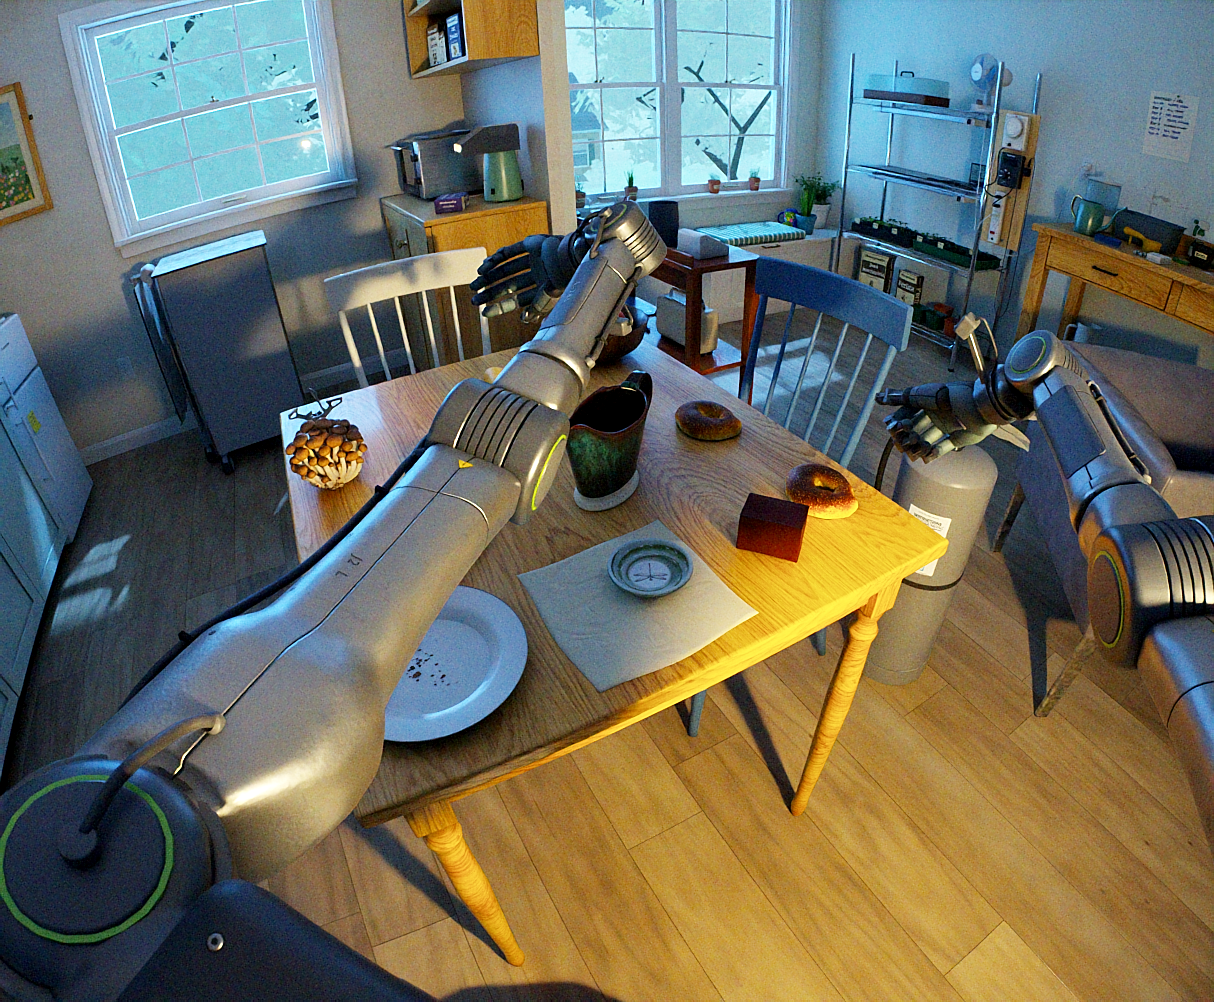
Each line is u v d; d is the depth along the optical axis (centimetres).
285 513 216.7
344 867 114.5
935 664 150.8
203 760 22.2
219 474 242.0
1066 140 224.2
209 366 217.5
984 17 229.5
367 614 33.3
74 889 15.1
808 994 92.2
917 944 96.7
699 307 183.0
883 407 262.8
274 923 13.5
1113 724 128.6
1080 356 132.3
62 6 157.4
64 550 203.8
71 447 219.3
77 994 12.8
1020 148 211.7
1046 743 127.7
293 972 12.4
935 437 77.8
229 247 209.8
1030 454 155.3
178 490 234.0
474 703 57.6
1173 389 129.0
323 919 105.1
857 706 142.9
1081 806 113.2
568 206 218.1
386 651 32.9
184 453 259.5
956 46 250.3
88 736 136.5
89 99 182.5
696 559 75.0
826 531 78.3
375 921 105.6
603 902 109.5
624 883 112.5
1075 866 102.7
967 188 254.6
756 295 190.4
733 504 83.6
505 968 99.1
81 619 172.9
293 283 271.4
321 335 291.5
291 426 108.4
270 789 23.1
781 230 338.3
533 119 203.5
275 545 201.8
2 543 146.9
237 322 215.4
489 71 223.2
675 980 96.6
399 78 243.0
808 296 127.3
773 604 68.6
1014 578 173.7
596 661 63.2
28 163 181.5
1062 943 90.7
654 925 105.3
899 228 313.6
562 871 114.9
